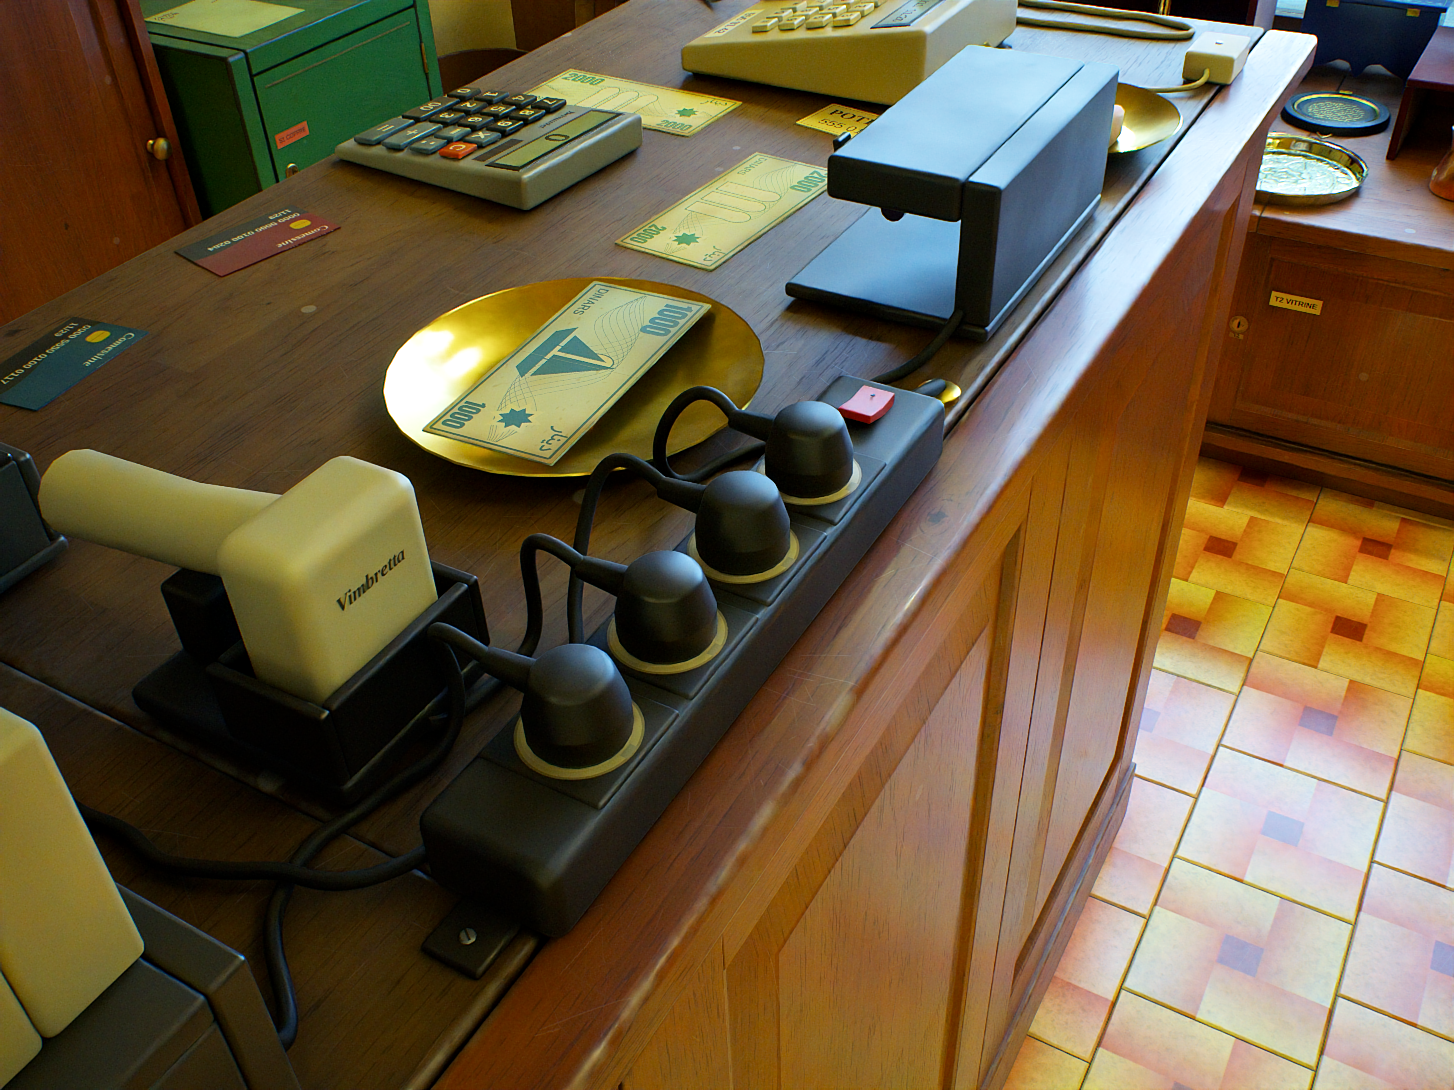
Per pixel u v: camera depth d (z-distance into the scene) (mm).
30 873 277
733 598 515
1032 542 800
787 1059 665
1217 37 1018
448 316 730
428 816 438
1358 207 1898
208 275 817
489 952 431
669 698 475
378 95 2333
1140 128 925
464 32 3087
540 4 3154
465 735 511
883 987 802
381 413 690
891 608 559
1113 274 778
